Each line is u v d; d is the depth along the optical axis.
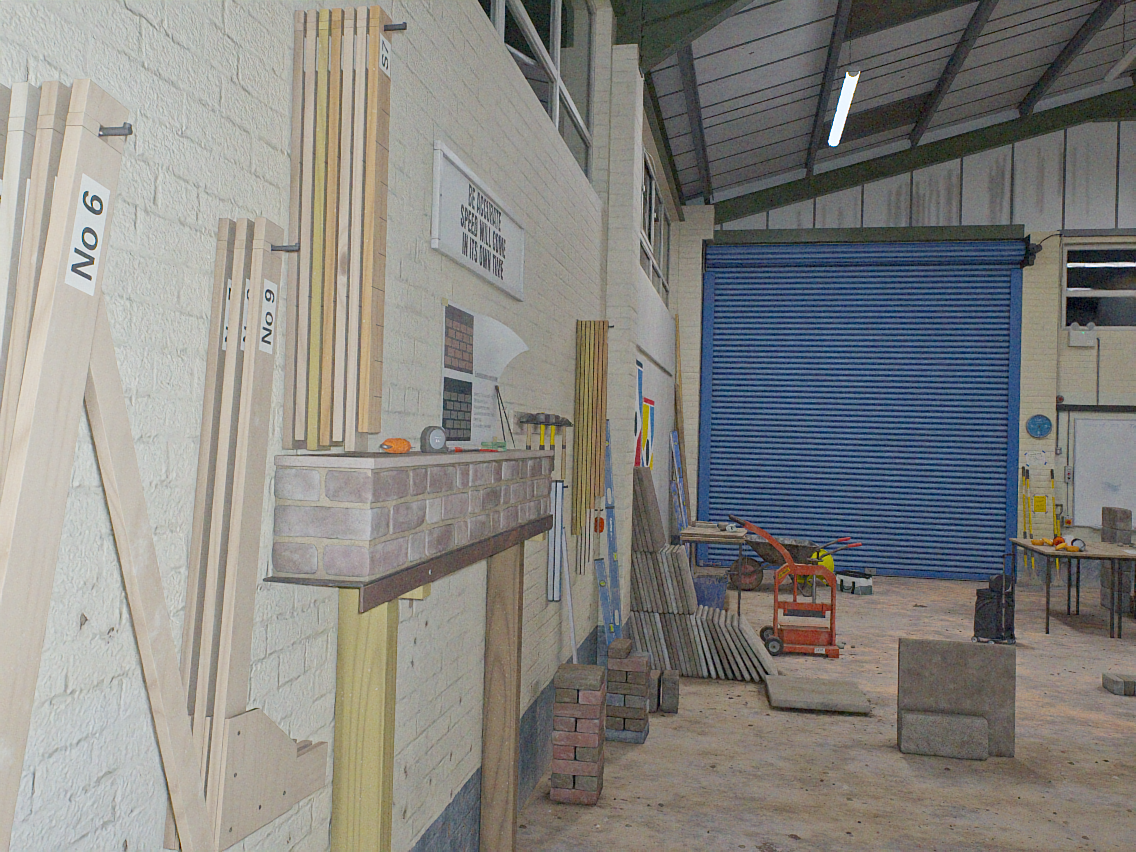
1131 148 11.403
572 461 5.129
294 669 2.015
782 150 11.184
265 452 1.679
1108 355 11.409
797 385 12.034
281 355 1.925
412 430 2.682
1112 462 11.362
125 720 1.471
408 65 2.587
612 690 5.090
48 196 1.046
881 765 4.828
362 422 1.891
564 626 5.015
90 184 1.057
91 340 1.064
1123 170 11.415
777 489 12.068
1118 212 11.417
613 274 6.137
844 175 11.917
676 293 11.988
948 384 11.677
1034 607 9.784
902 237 11.761
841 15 7.434
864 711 5.692
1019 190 11.638
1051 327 11.428
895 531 11.764
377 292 1.922
